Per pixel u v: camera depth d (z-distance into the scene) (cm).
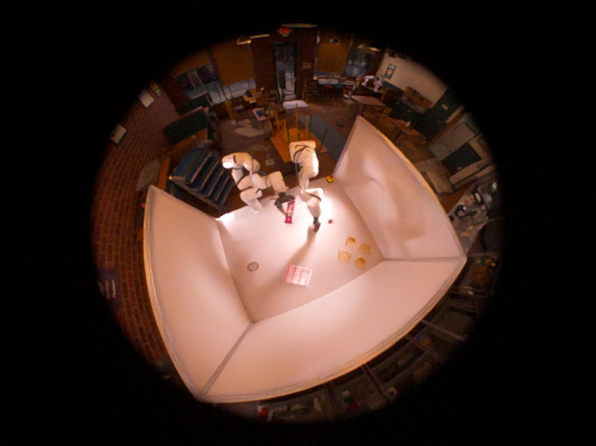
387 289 56.8
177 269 47.2
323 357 32.2
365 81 298.8
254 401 102.3
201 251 72.6
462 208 110.7
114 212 64.9
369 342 30.5
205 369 28.4
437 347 99.4
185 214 68.9
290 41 157.9
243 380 27.3
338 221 112.1
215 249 90.8
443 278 35.3
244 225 110.1
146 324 59.0
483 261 43.3
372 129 56.8
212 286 67.3
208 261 75.5
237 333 62.6
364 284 78.0
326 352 34.3
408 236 67.6
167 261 43.1
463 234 102.0
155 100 122.3
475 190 124.3
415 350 112.3
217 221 111.0
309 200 63.9
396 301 43.5
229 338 53.7
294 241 106.2
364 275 93.2
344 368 23.4
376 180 76.9
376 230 99.5
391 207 74.0
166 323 28.0
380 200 81.6
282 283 95.5
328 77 280.3
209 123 207.2
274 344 49.5
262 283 95.2
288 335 54.8
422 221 54.1
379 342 28.3
